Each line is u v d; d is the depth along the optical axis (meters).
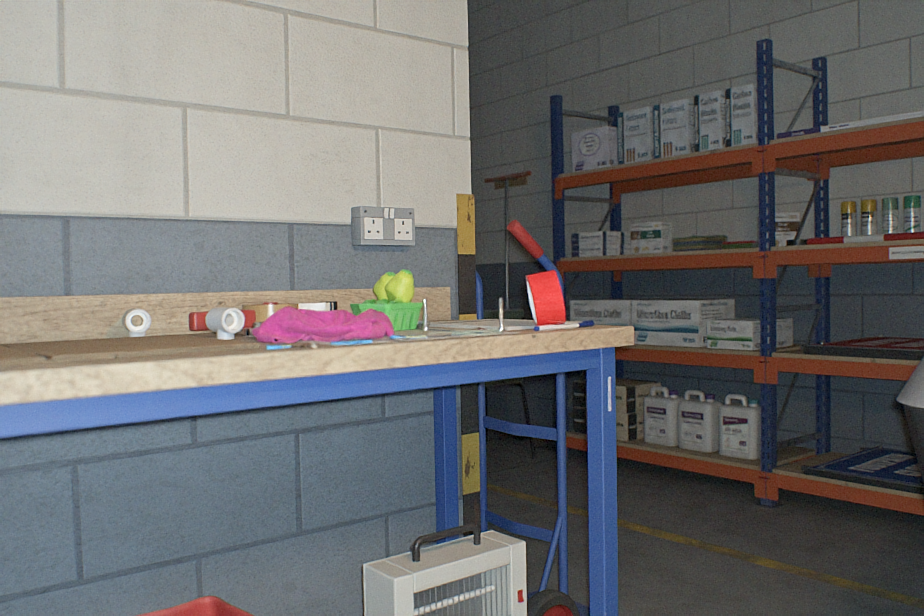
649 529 3.233
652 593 2.567
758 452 3.672
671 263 3.867
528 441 5.102
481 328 1.494
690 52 4.407
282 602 1.746
